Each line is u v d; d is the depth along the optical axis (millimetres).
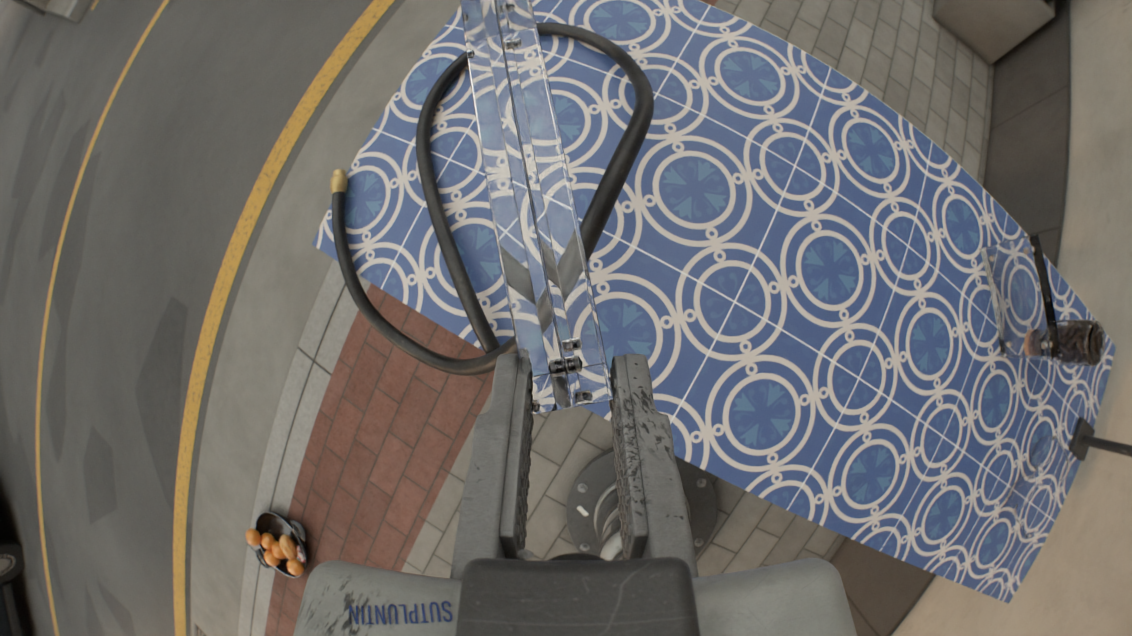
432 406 1262
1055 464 372
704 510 1133
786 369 433
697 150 445
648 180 450
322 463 1306
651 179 450
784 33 1159
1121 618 220
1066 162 623
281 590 1341
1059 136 652
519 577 52
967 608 518
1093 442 329
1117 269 433
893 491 414
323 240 490
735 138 441
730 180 441
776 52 434
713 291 443
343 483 1297
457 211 471
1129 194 414
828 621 59
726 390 440
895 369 418
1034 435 382
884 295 421
